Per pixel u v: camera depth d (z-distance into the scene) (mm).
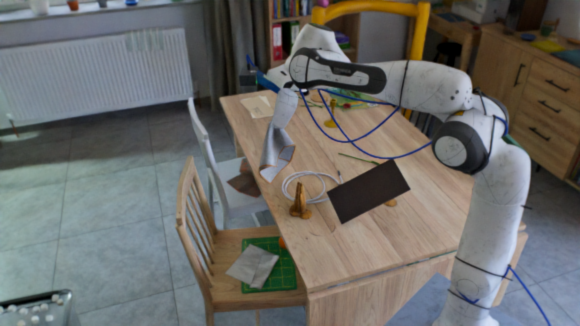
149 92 3679
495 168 903
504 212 935
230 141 3486
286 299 1700
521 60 2978
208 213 1910
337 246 1515
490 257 977
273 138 1333
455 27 3471
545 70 2810
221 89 3729
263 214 2779
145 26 3482
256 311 1943
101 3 3185
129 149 3401
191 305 2219
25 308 1708
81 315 2172
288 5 3503
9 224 2713
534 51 2861
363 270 1427
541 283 2315
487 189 930
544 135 2920
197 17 3577
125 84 3576
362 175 1638
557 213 2766
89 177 3108
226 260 1859
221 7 3325
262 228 2016
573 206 2819
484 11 3433
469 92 917
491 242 974
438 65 939
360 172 1865
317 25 1128
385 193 1582
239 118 2253
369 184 1616
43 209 2828
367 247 1510
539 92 2889
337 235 1559
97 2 3190
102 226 2696
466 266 991
